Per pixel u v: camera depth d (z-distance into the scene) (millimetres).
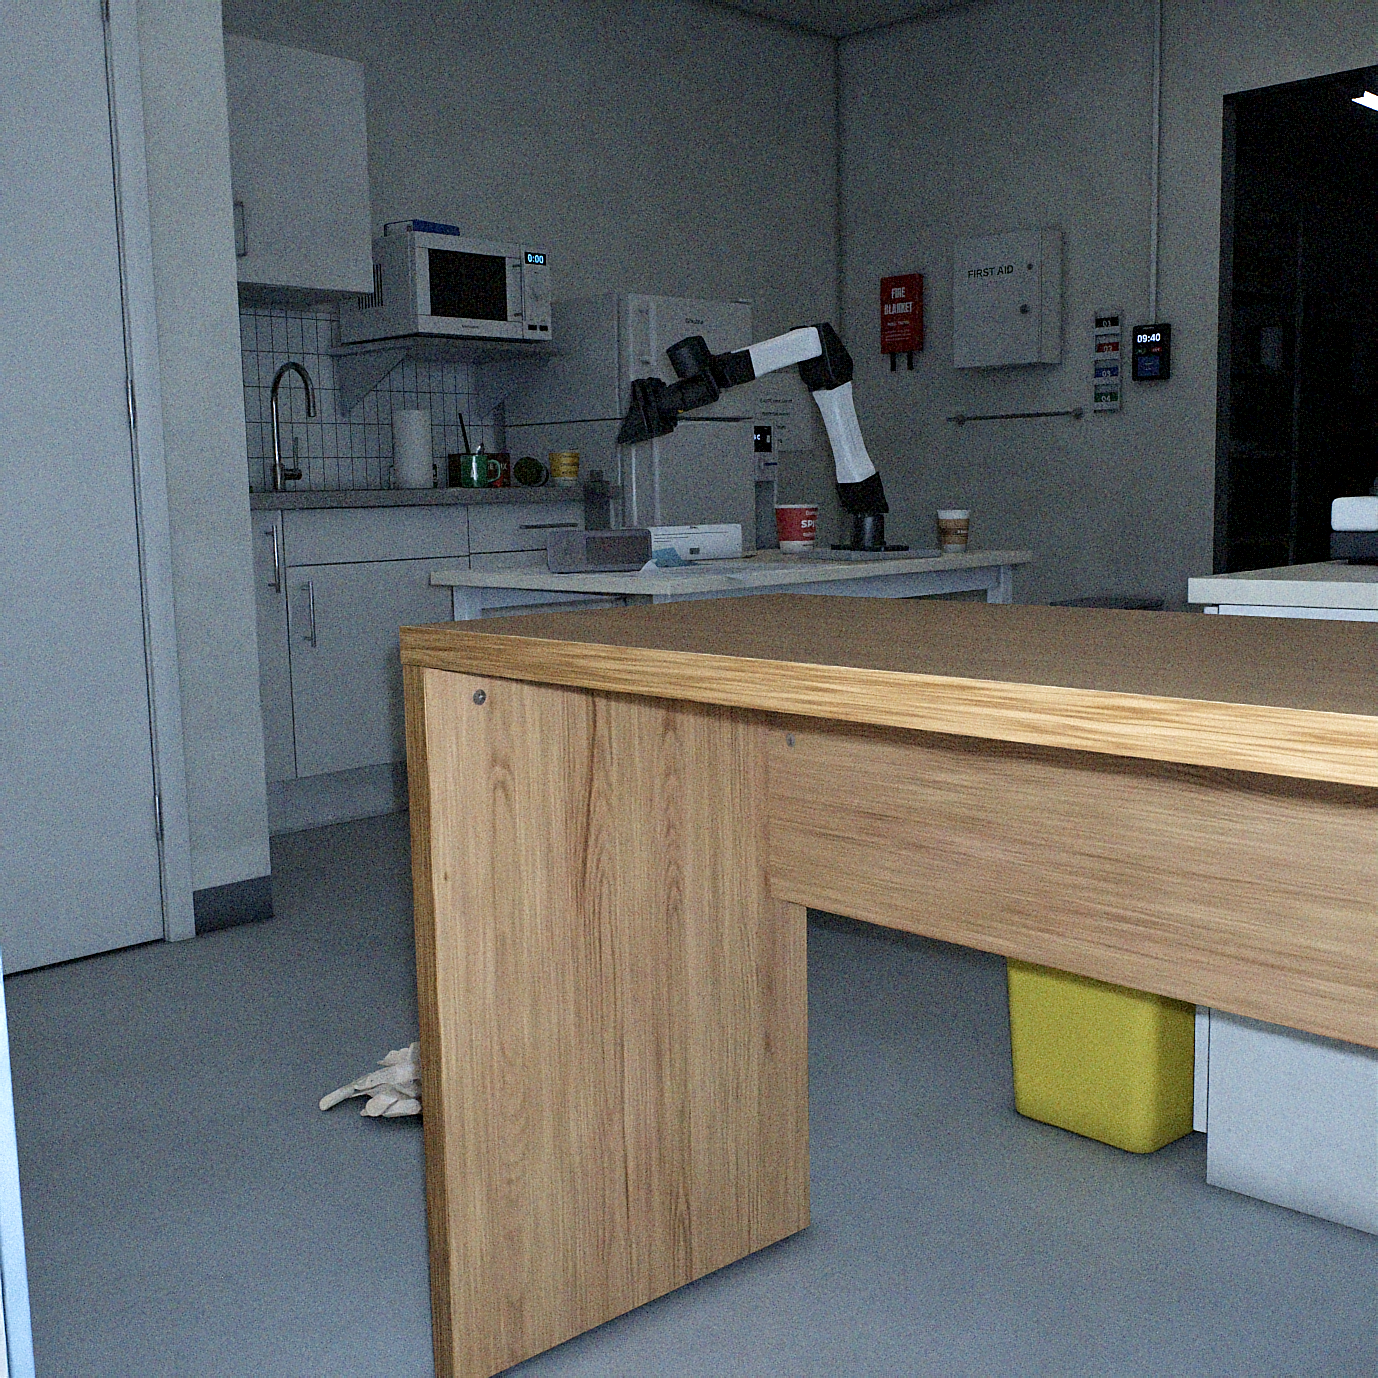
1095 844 1437
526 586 2844
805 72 6082
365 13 4673
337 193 4274
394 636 4235
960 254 5739
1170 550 5454
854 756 1647
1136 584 5557
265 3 4440
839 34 6135
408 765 1471
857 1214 1898
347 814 4248
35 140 2835
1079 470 5665
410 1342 1634
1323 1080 1841
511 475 5124
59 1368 1600
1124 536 5570
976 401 5935
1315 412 8574
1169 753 873
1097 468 5614
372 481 4803
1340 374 8733
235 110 4042
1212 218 5223
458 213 4967
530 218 5174
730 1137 1752
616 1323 1662
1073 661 1051
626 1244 1660
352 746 4166
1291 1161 1879
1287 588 1808
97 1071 2429
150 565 3038
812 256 6192
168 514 3055
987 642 1187
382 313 4500
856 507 3188
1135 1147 2045
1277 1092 1882
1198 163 5236
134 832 3070
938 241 5976
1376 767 787
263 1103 2286
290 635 4007
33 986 2862
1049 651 1115
